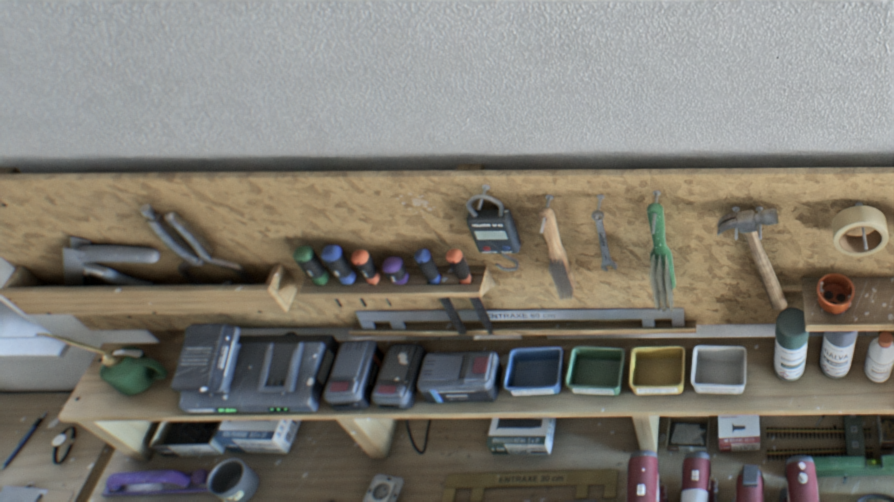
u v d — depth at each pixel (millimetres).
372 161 1387
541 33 1180
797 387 1679
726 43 1199
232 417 1634
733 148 1375
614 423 1899
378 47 1196
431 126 1324
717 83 1260
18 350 1800
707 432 1853
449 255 1452
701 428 1883
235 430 1800
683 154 1385
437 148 1365
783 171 1356
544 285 1599
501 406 1647
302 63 1217
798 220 1449
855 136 1356
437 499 1778
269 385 1607
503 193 1380
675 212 1427
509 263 1540
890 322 1512
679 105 1296
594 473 1813
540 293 1621
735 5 1147
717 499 1781
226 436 1790
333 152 1369
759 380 1689
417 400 1655
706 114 1312
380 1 1132
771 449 1858
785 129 1341
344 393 1593
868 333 1860
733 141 1362
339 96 1270
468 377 1605
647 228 1461
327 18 1154
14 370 1941
